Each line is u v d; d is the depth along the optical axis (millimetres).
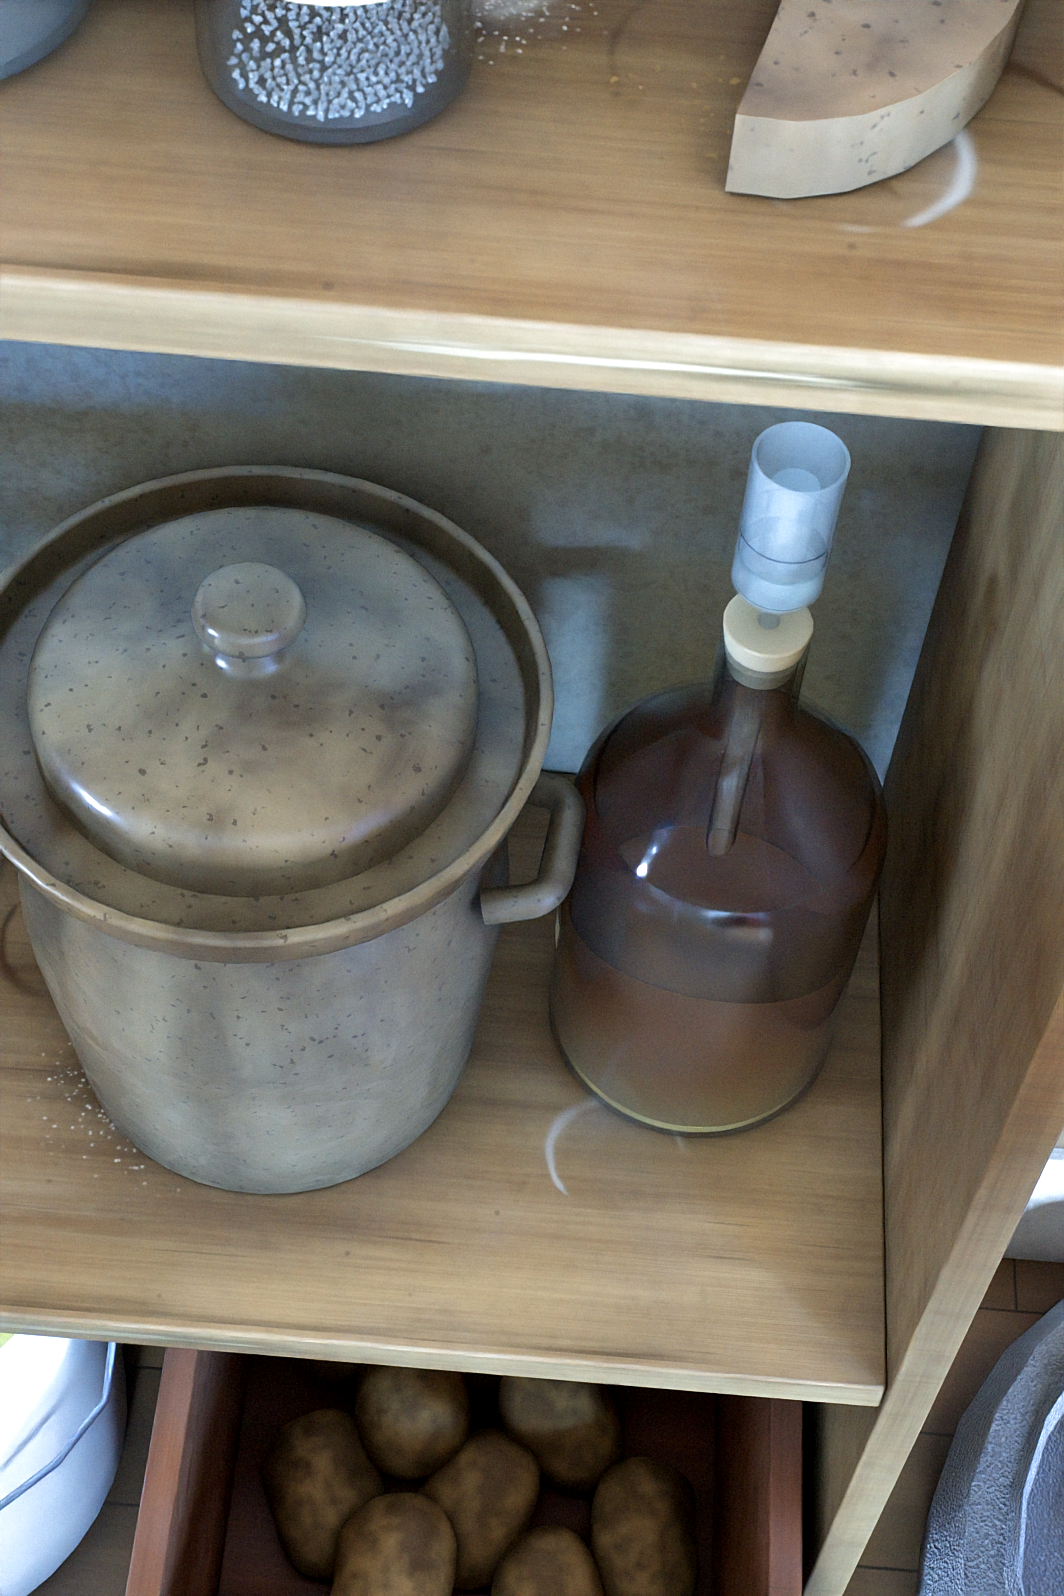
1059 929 763
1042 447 854
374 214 564
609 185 575
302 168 572
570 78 596
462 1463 1375
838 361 550
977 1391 1490
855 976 1125
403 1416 1373
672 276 558
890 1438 1047
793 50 569
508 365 557
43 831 877
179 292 547
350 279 552
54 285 547
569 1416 1381
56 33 595
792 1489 1170
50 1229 1031
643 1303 1027
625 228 566
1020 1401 1353
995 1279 1533
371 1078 964
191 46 595
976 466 986
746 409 981
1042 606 831
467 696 890
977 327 554
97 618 895
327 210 564
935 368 549
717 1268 1038
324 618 892
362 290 550
